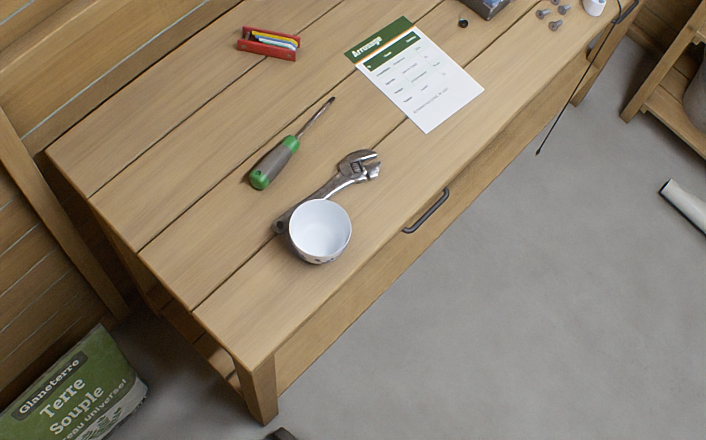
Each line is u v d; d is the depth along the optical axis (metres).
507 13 1.294
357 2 1.271
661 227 2.137
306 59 1.206
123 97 1.145
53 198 1.216
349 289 1.734
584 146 2.236
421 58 1.227
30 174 1.112
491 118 1.189
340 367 1.872
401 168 1.132
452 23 1.270
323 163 1.124
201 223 1.064
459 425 1.832
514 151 1.941
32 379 1.727
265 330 1.004
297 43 1.197
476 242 2.059
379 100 1.183
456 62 1.232
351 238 1.075
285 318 1.014
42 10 0.925
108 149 1.102
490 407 1.859
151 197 1.074
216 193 1.086
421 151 1.149
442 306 1.968
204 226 1.062
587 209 2.139
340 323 1.696
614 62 2.401
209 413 1.789
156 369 1.824
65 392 1.392
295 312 1.019
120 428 1.749
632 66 2.403
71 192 1.312
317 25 1.240
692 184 2.217
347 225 1.031
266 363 1.189
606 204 2.153
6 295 1.362
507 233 2.080
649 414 1.880
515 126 1.977
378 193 1.110
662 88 2.200
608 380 1.915
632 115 2.246
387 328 1.929
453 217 1.840
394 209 1.101
